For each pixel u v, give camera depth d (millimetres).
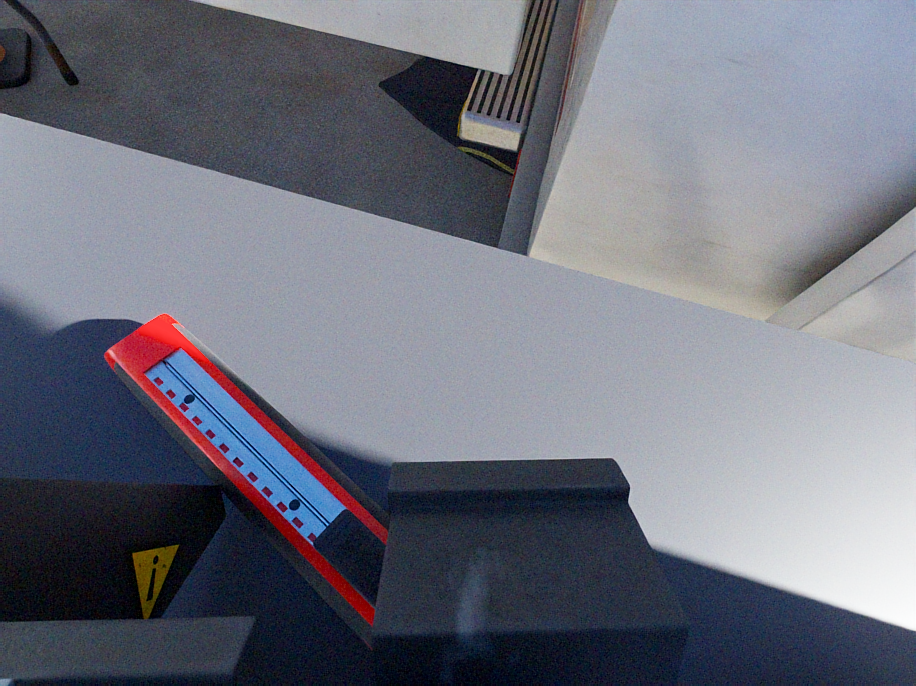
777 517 166
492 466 52
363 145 1349
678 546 157
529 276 207
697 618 147
